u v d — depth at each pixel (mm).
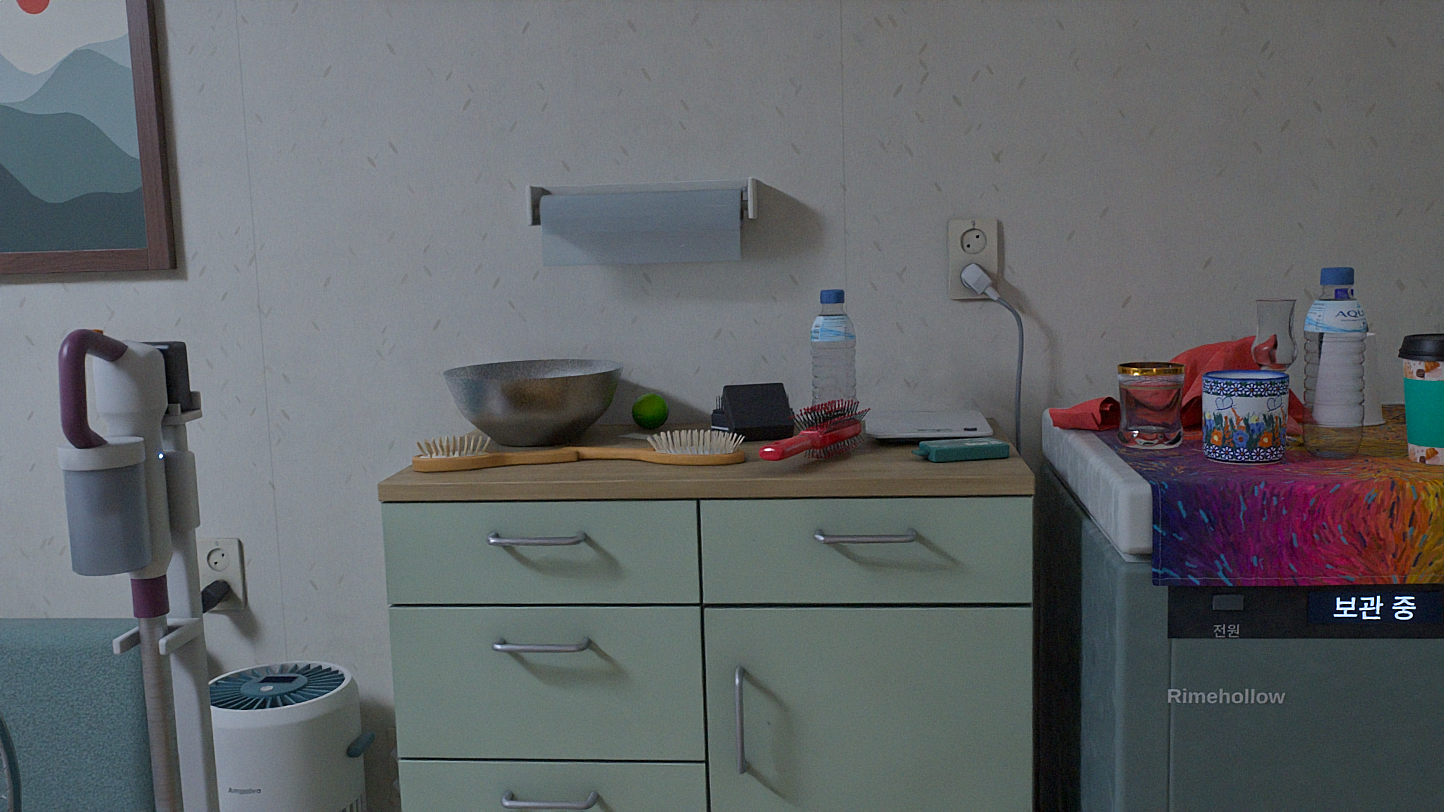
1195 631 1379
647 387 2070
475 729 1680
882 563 1597
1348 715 1375
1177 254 1960
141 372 1594
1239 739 1390
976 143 1968
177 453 1671
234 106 2075
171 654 1735
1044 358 2001
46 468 2192
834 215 2004
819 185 2000
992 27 1943
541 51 2014
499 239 2061
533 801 1653
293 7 2043
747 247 2024
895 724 1623
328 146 2068
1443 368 1387
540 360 2047
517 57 2019
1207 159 1938
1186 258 1960
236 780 1904
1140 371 1541
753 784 1652
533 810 1687
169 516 1679
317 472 2144
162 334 2139
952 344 2012
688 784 1661
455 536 1647
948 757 1622
